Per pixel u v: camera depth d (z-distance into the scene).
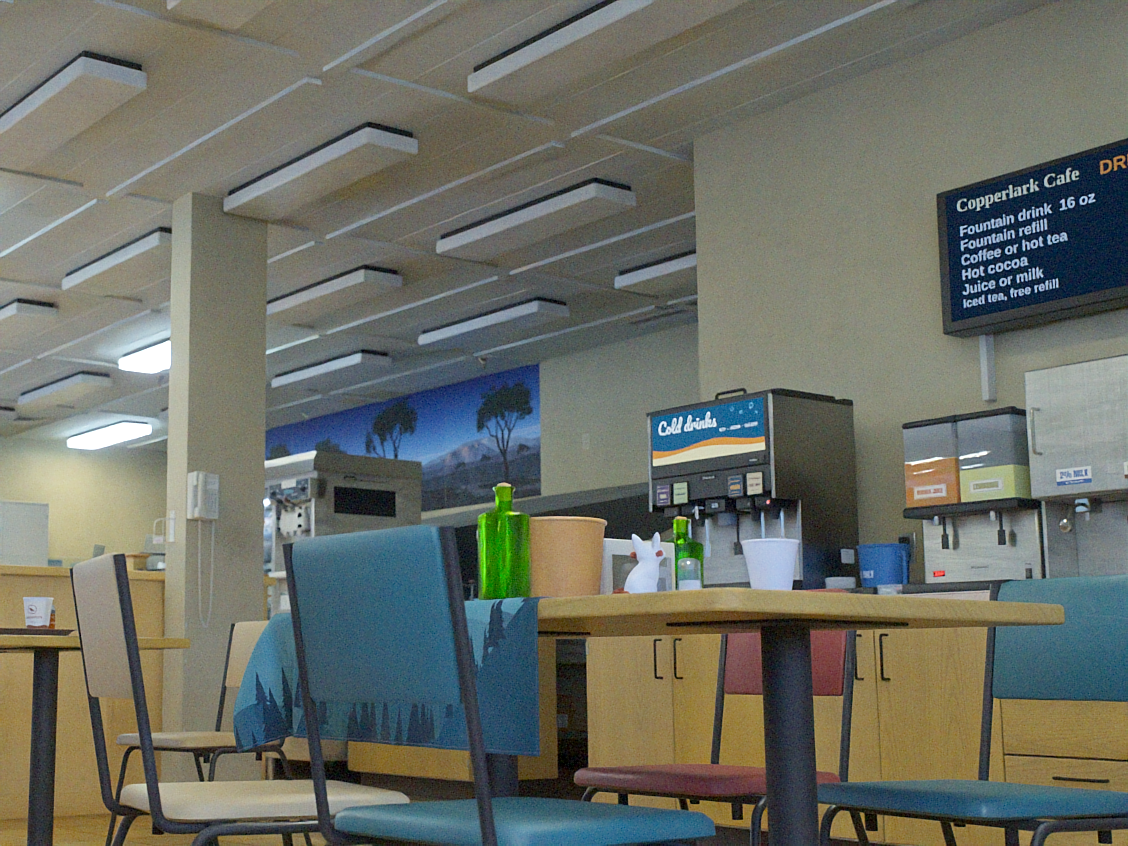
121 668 2.431
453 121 6.695
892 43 5.888
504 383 12.066
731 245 6.678
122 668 2.425
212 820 2.372
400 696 2.026
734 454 5.704
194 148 6.986
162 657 7.569
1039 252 5.287
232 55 5.997
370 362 11.322
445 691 1.957
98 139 6.937
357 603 2.079
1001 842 4.630
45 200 7.826
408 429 13.058
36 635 4.508
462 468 12.409
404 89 6.280
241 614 7.547
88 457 15.898
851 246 6.160
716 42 5.870
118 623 2.415
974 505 5.034
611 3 5.474
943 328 5.566
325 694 2.150
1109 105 5.337
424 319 10.376
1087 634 2.854
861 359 6.074
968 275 5.501
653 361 10.756
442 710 2.520
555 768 8.246
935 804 2.552
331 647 2.131
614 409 11.033
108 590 2.451
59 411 14.020
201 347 7.597
